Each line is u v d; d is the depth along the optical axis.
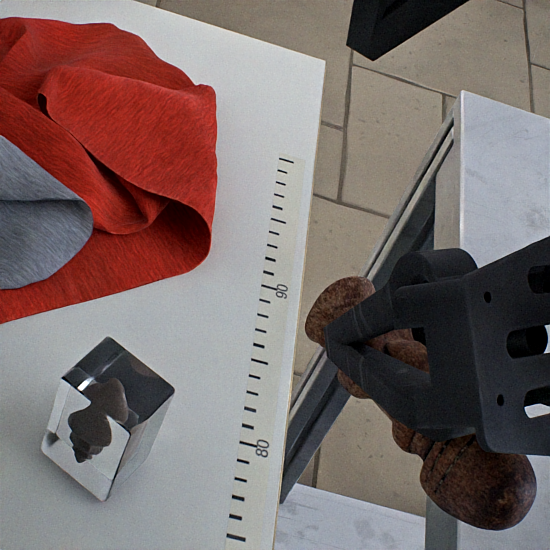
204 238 0.622
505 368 0.281
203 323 0.595
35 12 0.705
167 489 0.530
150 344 0.577
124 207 0.619
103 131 0.626
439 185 0.868
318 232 1.751
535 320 0.291
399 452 1.542
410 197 0.942
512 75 2.158
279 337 0.604
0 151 0.587
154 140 0.638
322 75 0.750
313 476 1.480
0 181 0.582
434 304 0.283
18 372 0.544
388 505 1.485
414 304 0.287
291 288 0.628
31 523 0.500
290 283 0.630
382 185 1.859
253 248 0.638
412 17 0.340
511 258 0.287
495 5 2.289
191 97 0.665
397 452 1.541
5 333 0.556
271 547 0.527
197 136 0.646
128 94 0.642
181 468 0.539
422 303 0.285
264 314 0.611
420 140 1.958
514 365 0.284
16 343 0.554
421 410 0.288
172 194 0.610
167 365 0.572
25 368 0.547
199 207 0.608
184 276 0.611
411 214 0.923
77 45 0.687
